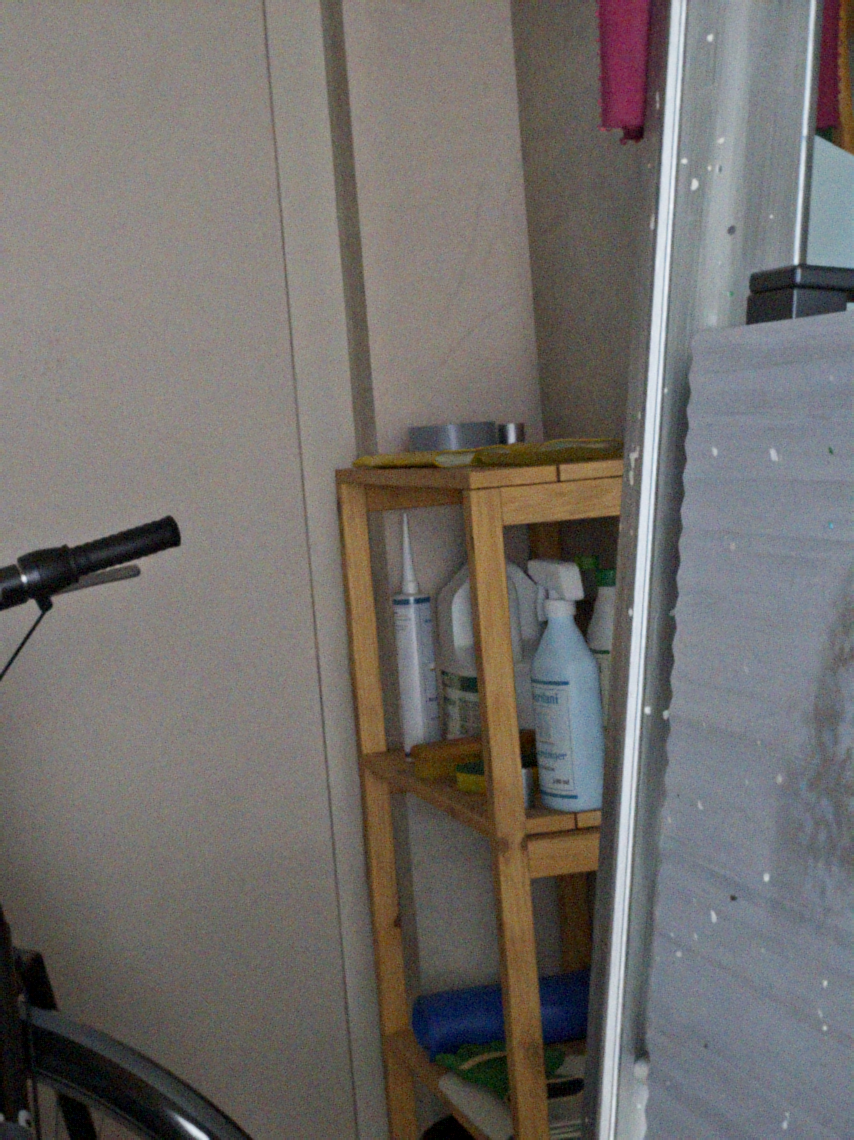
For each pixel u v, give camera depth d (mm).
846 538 607
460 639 3200
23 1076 2151
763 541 659
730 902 670
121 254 3411
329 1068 3532
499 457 2770
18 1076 2145
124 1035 3460
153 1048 3471
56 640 3414
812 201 792
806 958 617
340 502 3288
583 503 2648
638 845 769
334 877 3521
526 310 3384
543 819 2685
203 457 3451
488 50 3356
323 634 3480
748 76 761
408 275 3344
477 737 3051
